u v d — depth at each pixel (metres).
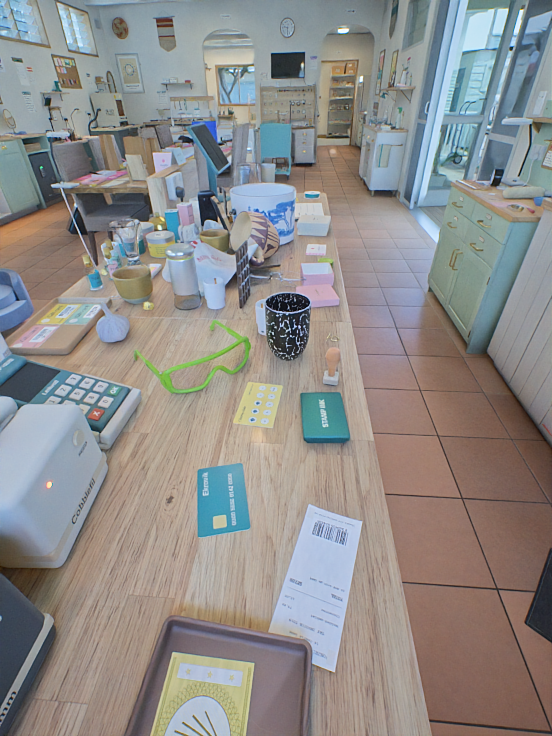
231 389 0.547
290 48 7.581
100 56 7.555
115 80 8.132
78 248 3.934
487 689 0.963
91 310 0.752
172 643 0.289
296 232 1.179
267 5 7.219
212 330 0.688
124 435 0.475
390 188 5.575
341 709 0.259
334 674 0.275
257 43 7.573
